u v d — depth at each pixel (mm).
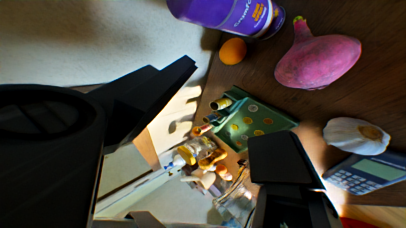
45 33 119
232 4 96
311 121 191
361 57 128
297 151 58
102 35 144
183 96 340
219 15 100
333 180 191
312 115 186
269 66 196
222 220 1635
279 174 57
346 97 150
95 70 167
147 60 199
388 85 124
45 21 113
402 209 241
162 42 191
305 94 179
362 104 144
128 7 138
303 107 189
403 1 100
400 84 119
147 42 178
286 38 164
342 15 124
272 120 235
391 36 111
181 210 1645
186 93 337
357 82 138
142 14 150
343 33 129
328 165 204
